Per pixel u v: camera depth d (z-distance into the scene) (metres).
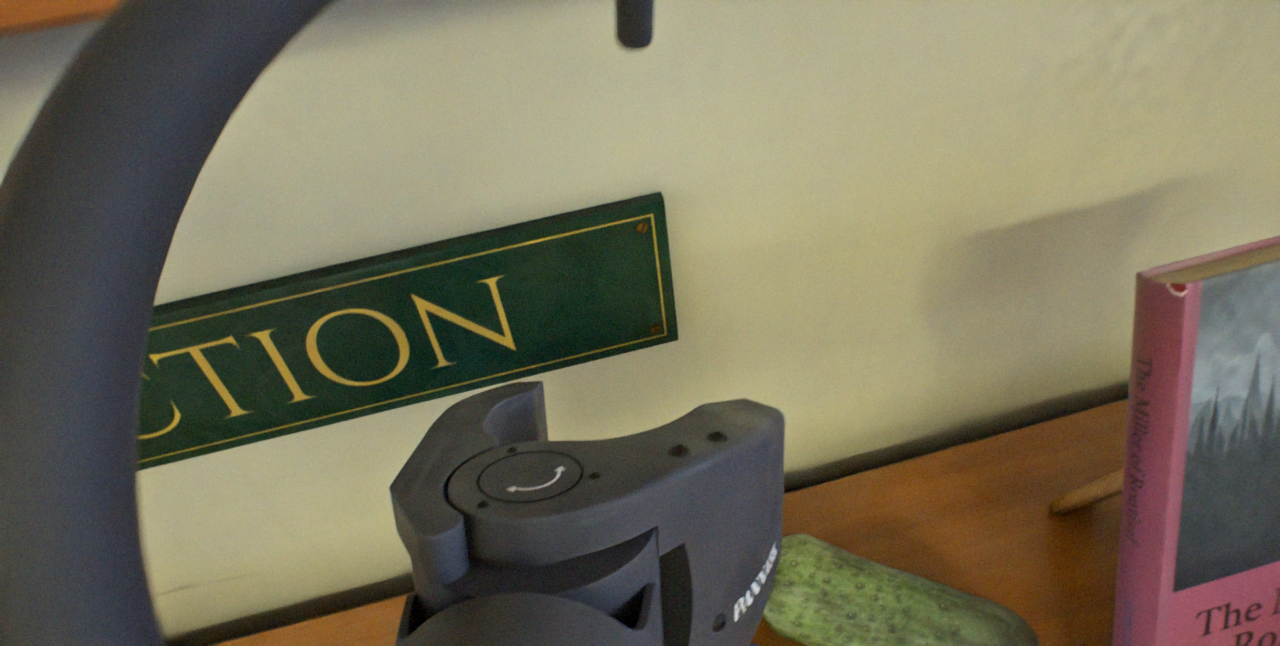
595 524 0.168
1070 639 0.369
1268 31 0.347
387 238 0.311
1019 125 0.349
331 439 0.377
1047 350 0.467
